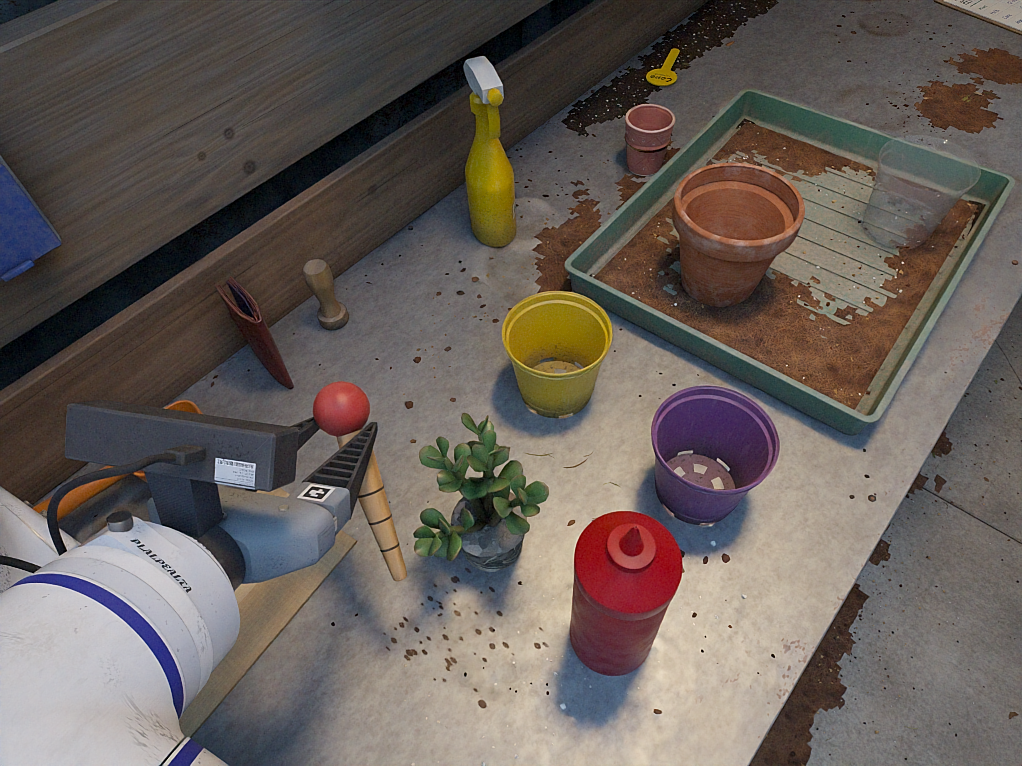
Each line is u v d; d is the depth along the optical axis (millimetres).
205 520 381
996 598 1503
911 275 911
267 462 347
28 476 752
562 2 1258
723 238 777
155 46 655
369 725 624
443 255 986
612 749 603
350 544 725
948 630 1469
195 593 334
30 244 603
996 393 1817
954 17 1308
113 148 673
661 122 1046
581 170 1086
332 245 929
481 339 889
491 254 982
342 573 711
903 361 780
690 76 1231
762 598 675
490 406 826
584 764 597
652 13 1250
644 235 980
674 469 762
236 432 349
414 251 994
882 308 880
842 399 800
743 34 1308
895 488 737
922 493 1659
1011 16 1291
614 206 1031
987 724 1359
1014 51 1229
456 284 950
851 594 1522
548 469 771
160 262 903
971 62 1212
